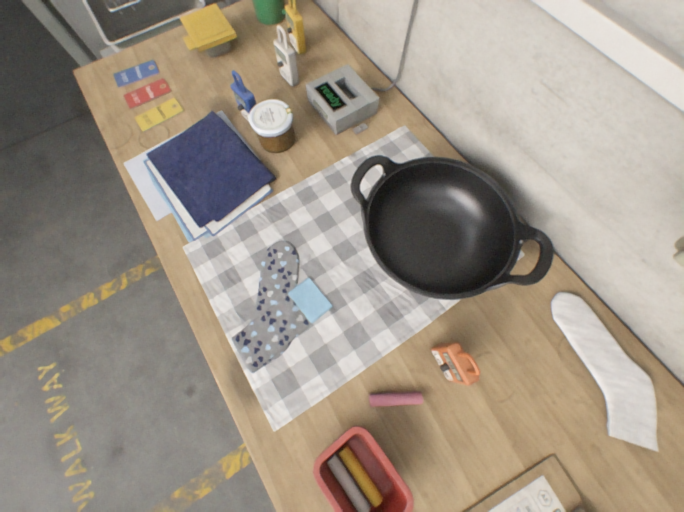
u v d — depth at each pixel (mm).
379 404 430
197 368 1291
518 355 463
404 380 454
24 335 1351
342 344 473
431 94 586
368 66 678
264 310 490
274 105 559
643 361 457
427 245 521
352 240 533
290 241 534
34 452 1194
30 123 1771
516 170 508
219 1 1383
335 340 475
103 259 1470
